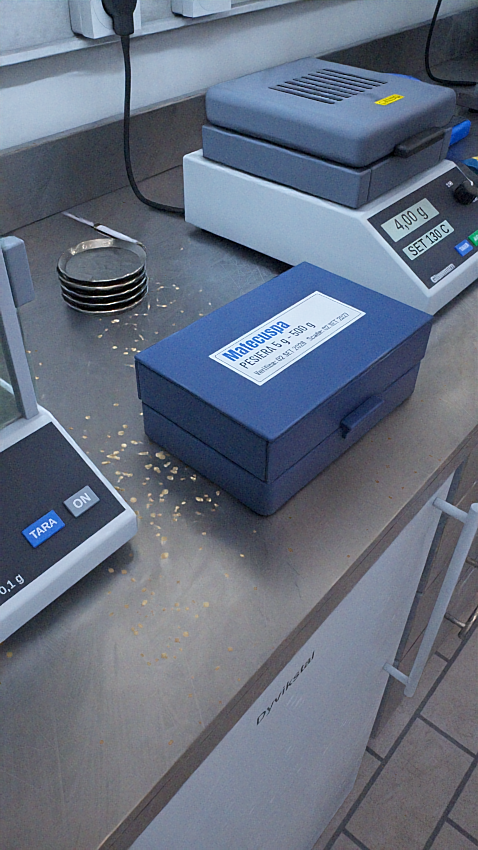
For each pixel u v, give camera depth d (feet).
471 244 2.357
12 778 1.149
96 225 2.686
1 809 1.112
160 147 3.098
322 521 1.589
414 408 1.907
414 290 2.168
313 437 1.566
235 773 1.694
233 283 2.415
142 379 1.658
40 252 2.564
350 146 2.082
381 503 1.635
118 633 1.359
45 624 1.371
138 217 2.810
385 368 1.702
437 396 1.950
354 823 3.783
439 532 2.508
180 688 1.274
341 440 1.702
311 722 2.132
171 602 1.415
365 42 3.975
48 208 2.774
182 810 1.486
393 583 2.165
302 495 1.650
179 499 1.633
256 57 3.408
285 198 2.324
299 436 1.507
